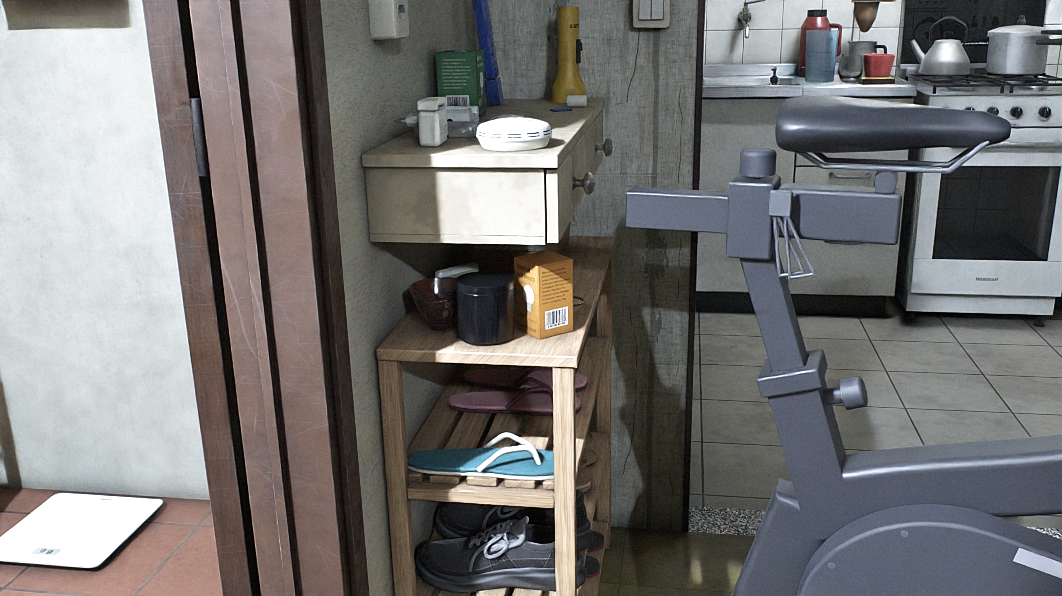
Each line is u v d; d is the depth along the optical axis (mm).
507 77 1995
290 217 1137
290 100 1094
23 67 2166
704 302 3780
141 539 2265
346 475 1258
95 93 2156
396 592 1503
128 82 2135
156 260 2257
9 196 2270
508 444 1551
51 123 2196
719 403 2936
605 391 2065
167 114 1116
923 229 3434
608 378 2055
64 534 2248
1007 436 2677
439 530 1683
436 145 1346
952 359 3238
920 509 1293
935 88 3319
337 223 1194
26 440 2475
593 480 1887
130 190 2214
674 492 2217
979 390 2985
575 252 1868
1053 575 1215
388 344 1394
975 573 1253
